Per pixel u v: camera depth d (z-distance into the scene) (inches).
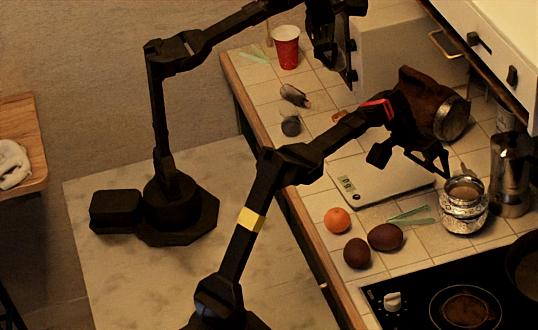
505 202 86.04
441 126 93.19
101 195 90.92
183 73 113.86
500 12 56.69
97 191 91.43
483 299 79.95
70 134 114.54
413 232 87.07
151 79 80.72
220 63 113.39
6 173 98.27
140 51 110.55
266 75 108.37
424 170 92.25
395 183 91.26
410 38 96.67
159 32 109.79
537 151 93.79
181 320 80.88
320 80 106.62
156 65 79.74
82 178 96.57
